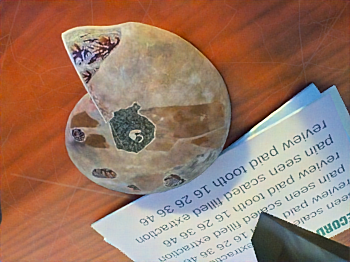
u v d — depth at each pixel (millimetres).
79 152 148
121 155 147
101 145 144
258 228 90
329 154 172
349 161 175
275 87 154
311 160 173
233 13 134
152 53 124
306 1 133
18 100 149
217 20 136
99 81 125
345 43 143
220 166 171
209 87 134
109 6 130
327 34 141
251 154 168
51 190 180
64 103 152
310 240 68
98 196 184
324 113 158
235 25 137
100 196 184
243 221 195
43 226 195
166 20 135
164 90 130
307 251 68
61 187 179
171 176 157
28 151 165
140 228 193
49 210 188
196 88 132
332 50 145
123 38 122
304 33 140
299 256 70
